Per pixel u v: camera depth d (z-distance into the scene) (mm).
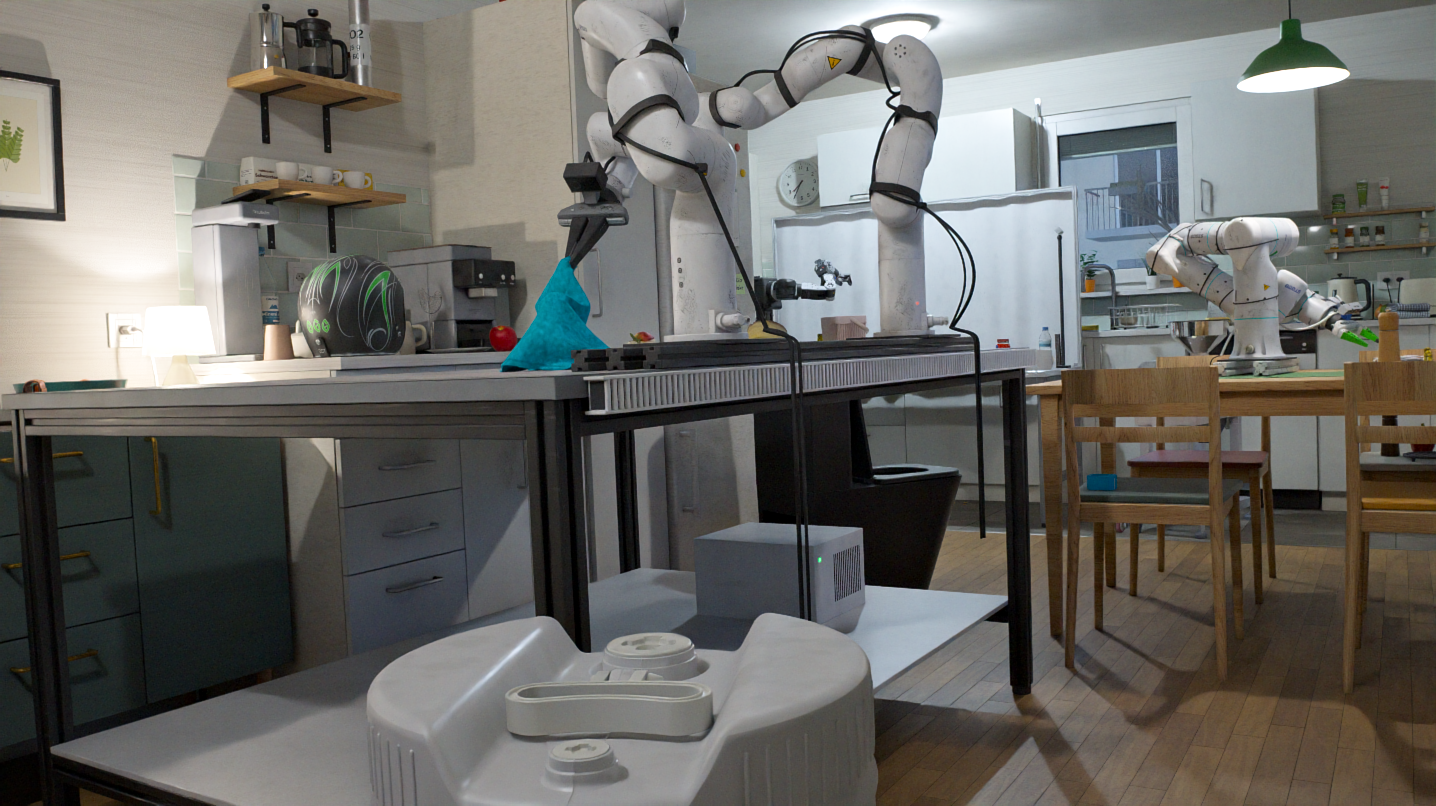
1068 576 3027
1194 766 2279
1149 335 5734
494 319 3520
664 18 1790
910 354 2159
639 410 1366
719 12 5278
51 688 1962
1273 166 5592
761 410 1695
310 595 2778
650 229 3770
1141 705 2678
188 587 2540
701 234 1660
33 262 2656
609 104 1646
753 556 2706
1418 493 2773
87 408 1820
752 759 659
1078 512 3022
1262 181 5623
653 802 644
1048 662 3078
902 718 2672
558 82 3465
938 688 2892
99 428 1803
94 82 2785
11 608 2205
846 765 717
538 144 3519
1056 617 3341
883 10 5346
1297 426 5393
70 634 2306
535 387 1297
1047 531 3337
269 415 1570
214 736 1993
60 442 2295
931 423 6346
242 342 2984
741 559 2724
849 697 723
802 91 2373
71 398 1825
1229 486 3062
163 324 2706
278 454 2753
